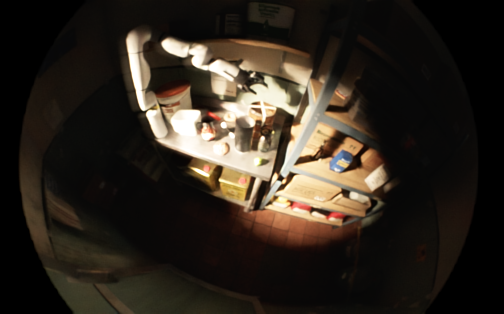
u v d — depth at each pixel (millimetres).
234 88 895
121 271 350
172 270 865
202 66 452
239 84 544
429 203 365
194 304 477
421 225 386
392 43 110
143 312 182
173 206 1382
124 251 646
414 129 370
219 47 655
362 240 944
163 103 739
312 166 723
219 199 1510
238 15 370
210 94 991
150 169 1245
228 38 450
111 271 277
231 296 806
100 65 594
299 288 973
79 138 691
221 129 900
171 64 805
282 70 690
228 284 982
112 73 845
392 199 633
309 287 972
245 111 999
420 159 342
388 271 514
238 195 1207
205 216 1378
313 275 1058
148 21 436
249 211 1435
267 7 305
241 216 1426
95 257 273
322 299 853
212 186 1245
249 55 668
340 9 244
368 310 326
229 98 980
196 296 597
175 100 748
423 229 342
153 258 946
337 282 967
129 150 1304
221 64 446
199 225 1310
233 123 946
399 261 454
